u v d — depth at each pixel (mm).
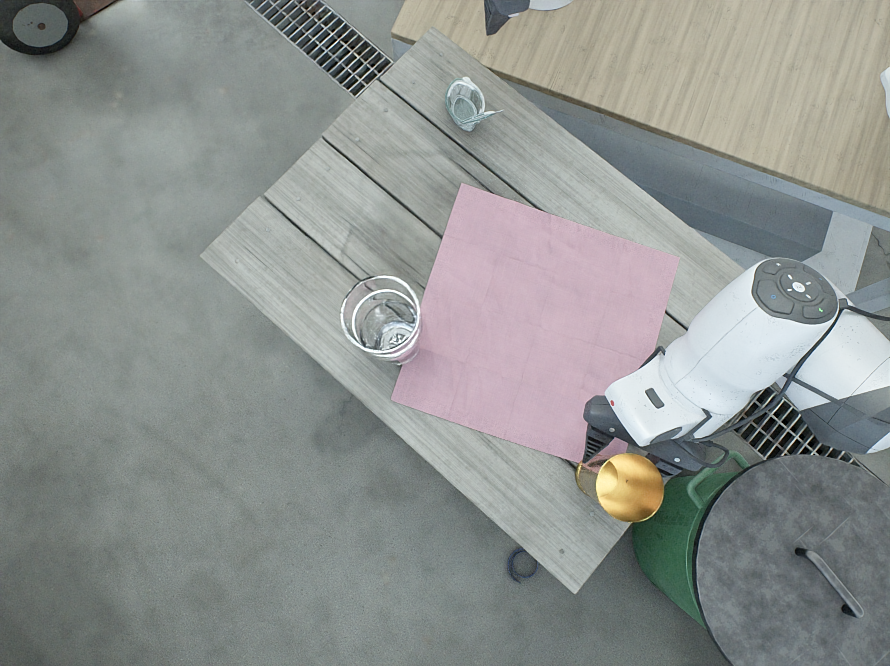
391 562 1400
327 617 1377
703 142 989
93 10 1667
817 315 493
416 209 865
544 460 798
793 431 1558
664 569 1169
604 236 857
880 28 1031
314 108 1619
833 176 979
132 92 1626
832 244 1395
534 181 874
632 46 1022
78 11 1594
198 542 1407
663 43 1024
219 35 1660
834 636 917
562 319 833
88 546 1404
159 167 1585
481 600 1385
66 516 1417
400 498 1427
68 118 1610
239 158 1591
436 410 809
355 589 1389
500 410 809
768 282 506
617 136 1334
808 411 564
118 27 1663
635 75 1012
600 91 1006
